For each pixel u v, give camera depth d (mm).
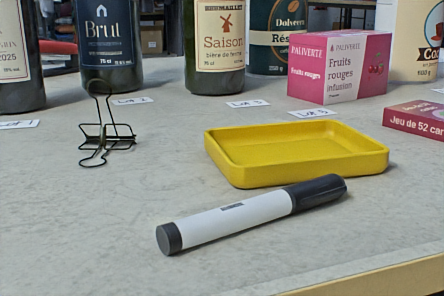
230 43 616
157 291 233
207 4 595
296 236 282
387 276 252
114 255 264
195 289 234
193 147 439
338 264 254
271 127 439
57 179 369
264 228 292
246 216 282
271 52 741
